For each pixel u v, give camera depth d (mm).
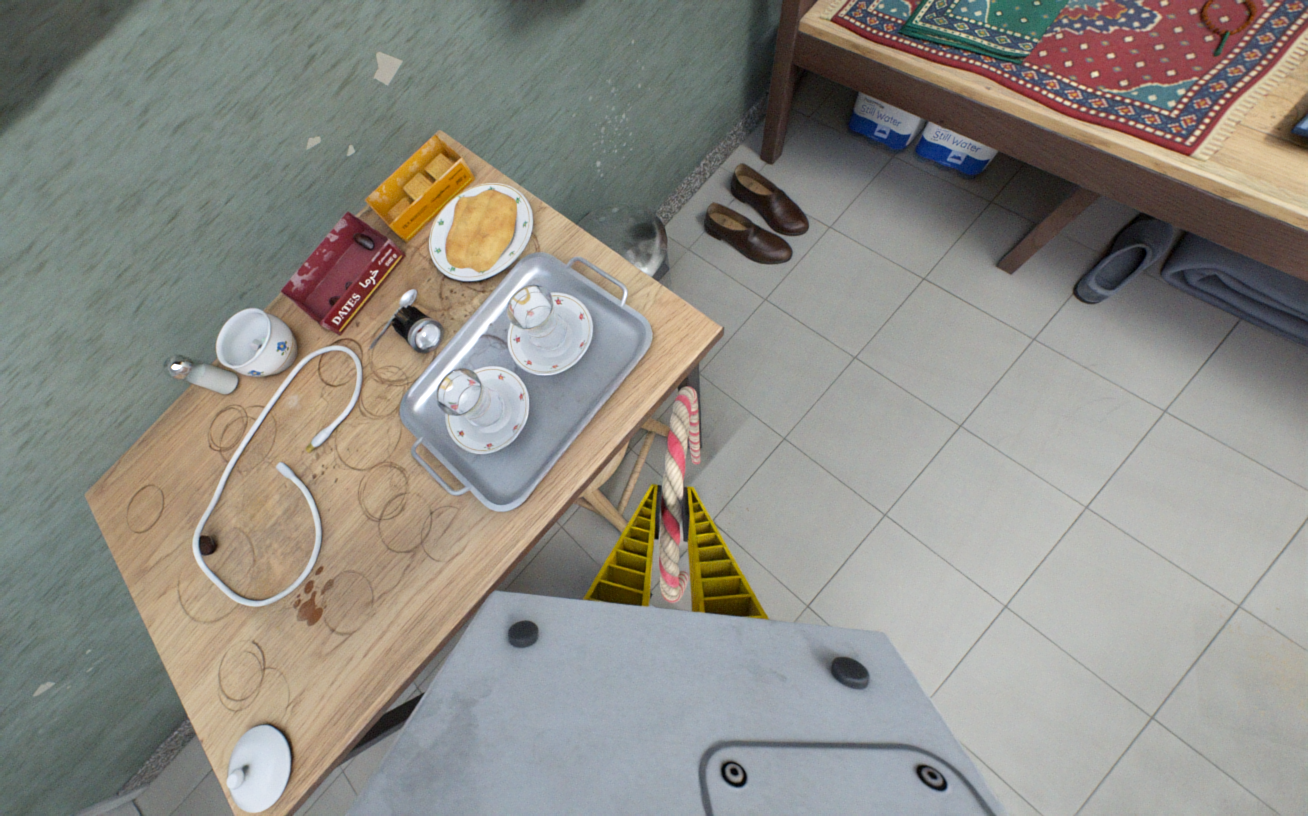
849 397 1203
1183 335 1076
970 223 1255
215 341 708
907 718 72
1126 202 874
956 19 937
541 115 878
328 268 710
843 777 63
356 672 535
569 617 95
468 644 86
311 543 594
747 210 1416
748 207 1418
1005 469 1083
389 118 687
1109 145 827
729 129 1400
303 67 577
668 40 992
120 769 1215
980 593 1030
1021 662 982
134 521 668
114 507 684
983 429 1115
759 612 123
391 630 539
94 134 487
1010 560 1034
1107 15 878
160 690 1131
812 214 1365
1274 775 856
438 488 575
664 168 1282
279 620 574
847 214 1341
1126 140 814
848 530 1121
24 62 428
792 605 1105
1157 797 883
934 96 967
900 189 1325
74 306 563
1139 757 903
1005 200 1250
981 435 1113
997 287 1195
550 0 750
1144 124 804
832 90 1463
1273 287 985
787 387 1246
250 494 636
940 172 1312
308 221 696
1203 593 947
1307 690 877
